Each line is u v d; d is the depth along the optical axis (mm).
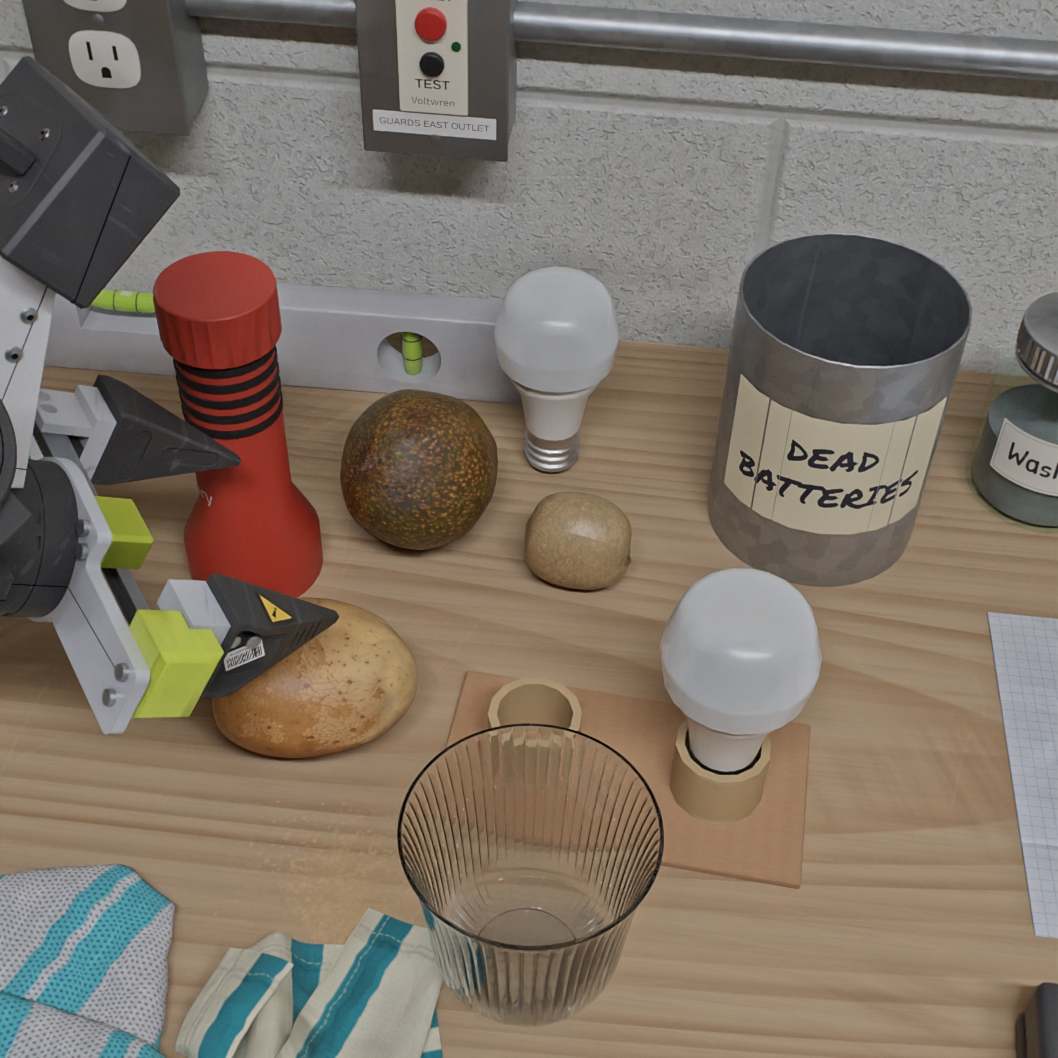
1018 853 585
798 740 617
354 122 765
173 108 720
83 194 410
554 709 607
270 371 600
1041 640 666
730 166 758
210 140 782
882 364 706
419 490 643
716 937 554
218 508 639
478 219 797
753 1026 529
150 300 762
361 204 799
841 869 577
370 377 774
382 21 676
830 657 656
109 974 524
